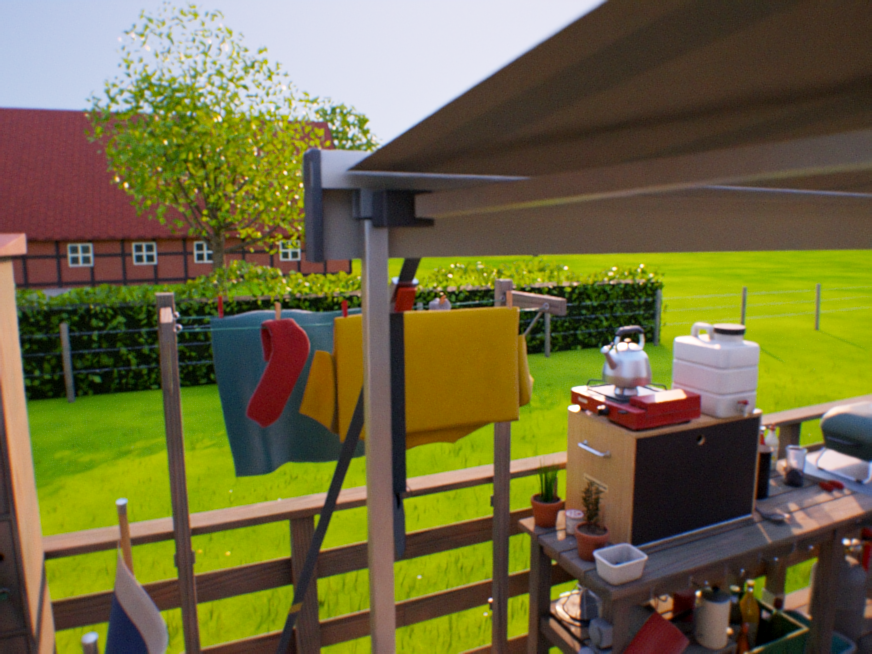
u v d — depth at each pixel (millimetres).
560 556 2000
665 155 657
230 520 1847
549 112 474
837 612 2655
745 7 291
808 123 525
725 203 962
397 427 873
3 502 1398
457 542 2273
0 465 1386
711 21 307
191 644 1764
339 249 729
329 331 1799
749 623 2412
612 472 2032
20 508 1443
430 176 725
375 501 756
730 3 286
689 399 2011
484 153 619
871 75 395
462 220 788
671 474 2022
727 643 2052
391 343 854
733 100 452
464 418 1711
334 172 680
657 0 282
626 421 1967
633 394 2131
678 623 2172
